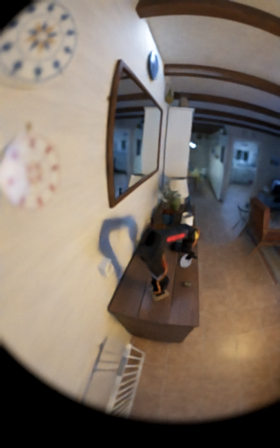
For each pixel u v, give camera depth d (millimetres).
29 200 158
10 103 74
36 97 131
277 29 225
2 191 92
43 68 100
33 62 68
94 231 439
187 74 1047
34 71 84
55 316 151
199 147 7136
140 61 543
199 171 7527
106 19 165
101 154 451
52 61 110
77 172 335
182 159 1740
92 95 315
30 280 129
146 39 492
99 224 475
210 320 953
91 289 369
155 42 628
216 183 4892
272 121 2302
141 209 1036
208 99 1775
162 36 571
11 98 71
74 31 101
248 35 423
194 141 7062
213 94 1707
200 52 760
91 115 344
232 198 4689
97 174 444
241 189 5958
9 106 75
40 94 138
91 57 229
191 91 1706
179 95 1791
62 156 265
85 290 331
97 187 452
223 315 999
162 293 575
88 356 161
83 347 175
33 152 158
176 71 1014
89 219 410
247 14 209
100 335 314
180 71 1011
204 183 6384
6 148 98
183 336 548
